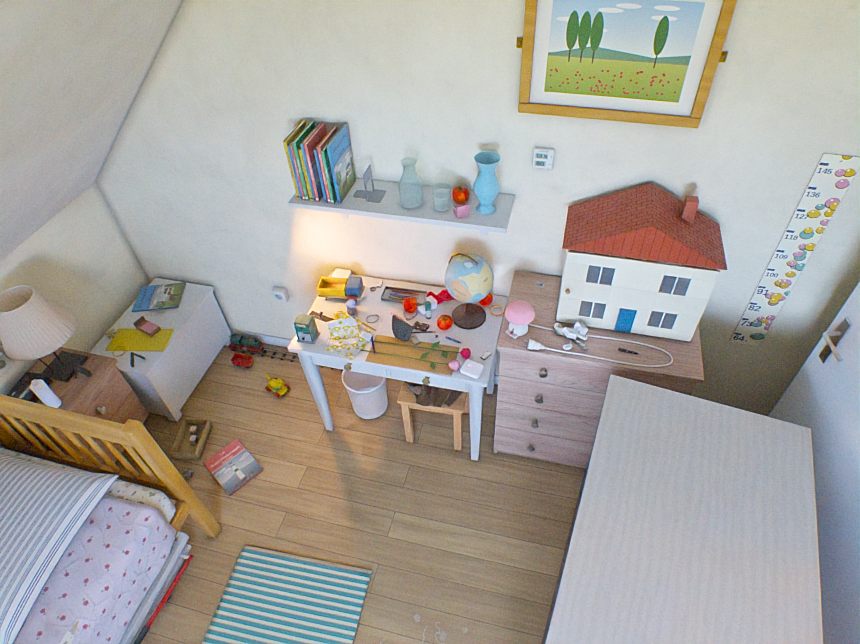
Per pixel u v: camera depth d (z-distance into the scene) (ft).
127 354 8.605
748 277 6.897
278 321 9.981
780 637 4.241
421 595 7.267
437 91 6.184
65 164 6.732
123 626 6.077
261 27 6.140
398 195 6.965
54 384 7.635
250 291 9.565
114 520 6.300
